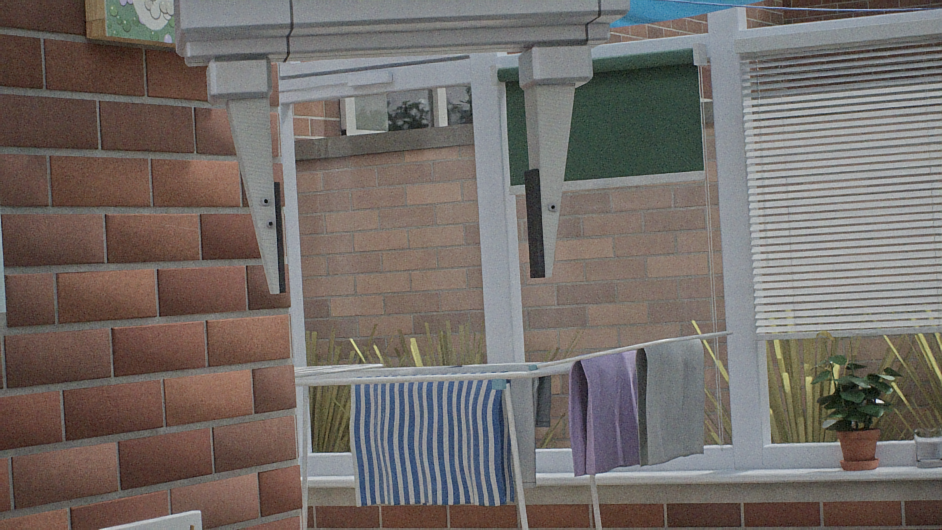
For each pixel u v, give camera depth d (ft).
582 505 20.423
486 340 21.258
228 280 10.544
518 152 20.985
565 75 2.155
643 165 20.402
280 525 10.835
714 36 20.111
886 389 19.125
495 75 20.924
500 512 20.813
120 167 9.831
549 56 2.153
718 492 19.820
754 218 19.896
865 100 19.354
